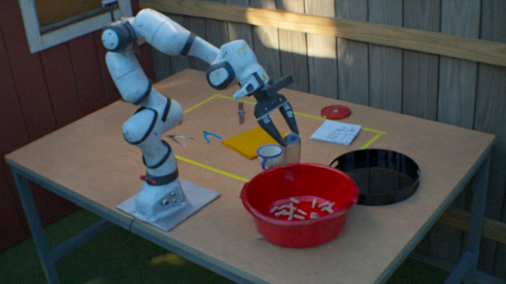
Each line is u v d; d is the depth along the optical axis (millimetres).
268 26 3288
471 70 2592
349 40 2971
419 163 2387
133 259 3387
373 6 2797
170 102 2148
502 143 2628
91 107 3806
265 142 2644
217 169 2495
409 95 2867
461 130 2609
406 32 2694
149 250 3454
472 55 2520
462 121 2726
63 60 3558
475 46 2493
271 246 1990
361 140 2611
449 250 3073
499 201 2755
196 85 3387
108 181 2484
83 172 2574
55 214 3775
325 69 3148
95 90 3798
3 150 3379
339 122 2764
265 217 1903
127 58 2078
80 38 3614
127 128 2045
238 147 2624
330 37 3041
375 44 2878
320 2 2992
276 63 3362
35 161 2712
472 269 2833
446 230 3036
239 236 2058
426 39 2640
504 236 2766
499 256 2873
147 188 2195
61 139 2904
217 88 1938
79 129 2992
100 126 3000
